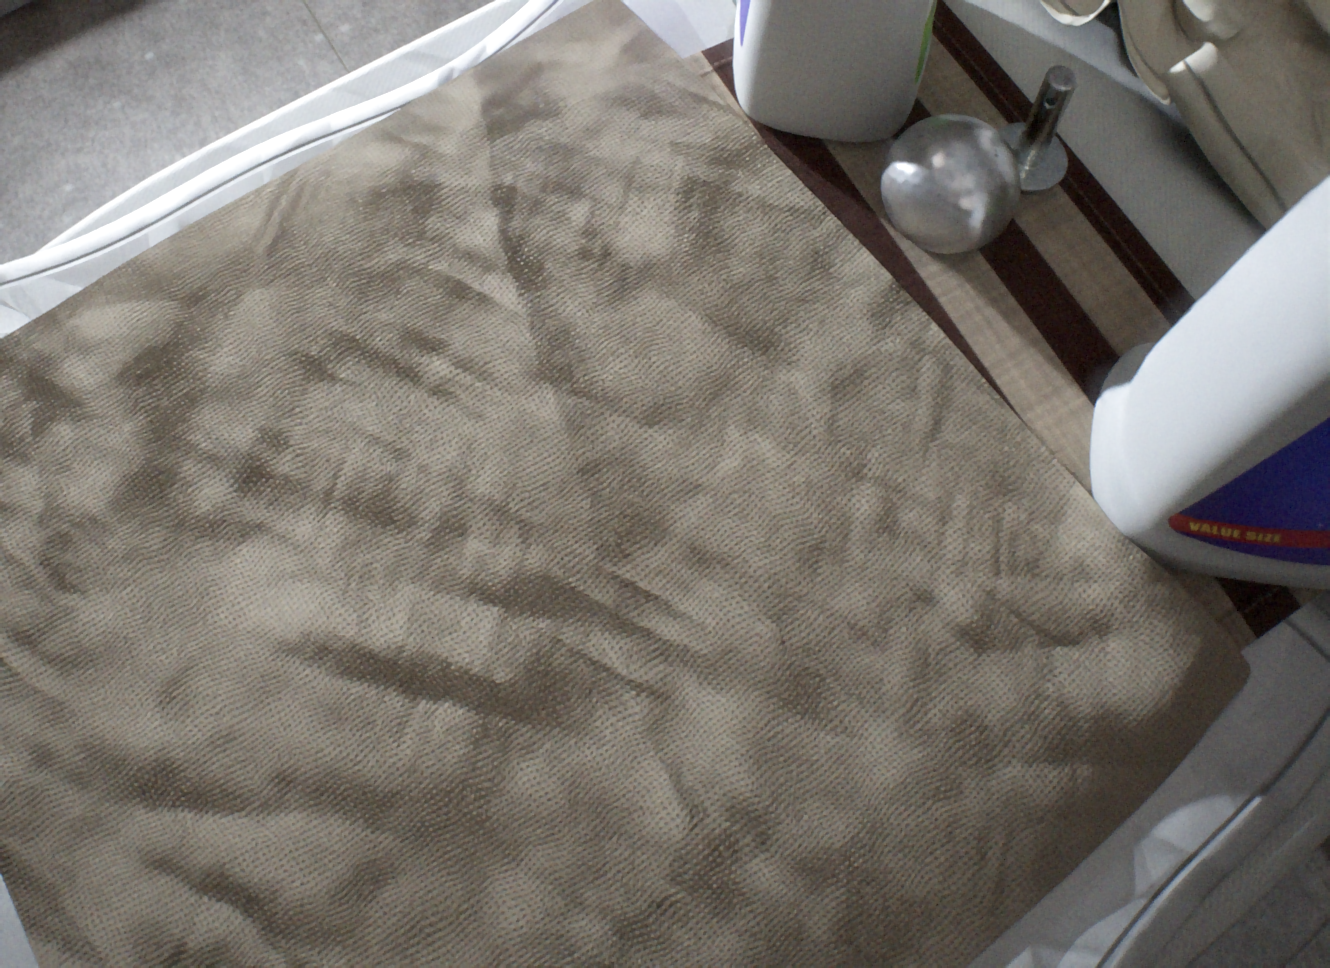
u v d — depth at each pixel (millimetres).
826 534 312
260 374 354
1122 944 247
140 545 326
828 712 285
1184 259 354
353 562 318
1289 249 228
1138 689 277
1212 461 254
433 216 382
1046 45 407
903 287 354
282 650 305
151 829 282
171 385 354
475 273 368
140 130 1544
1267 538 264
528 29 429
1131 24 392
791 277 358
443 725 291
